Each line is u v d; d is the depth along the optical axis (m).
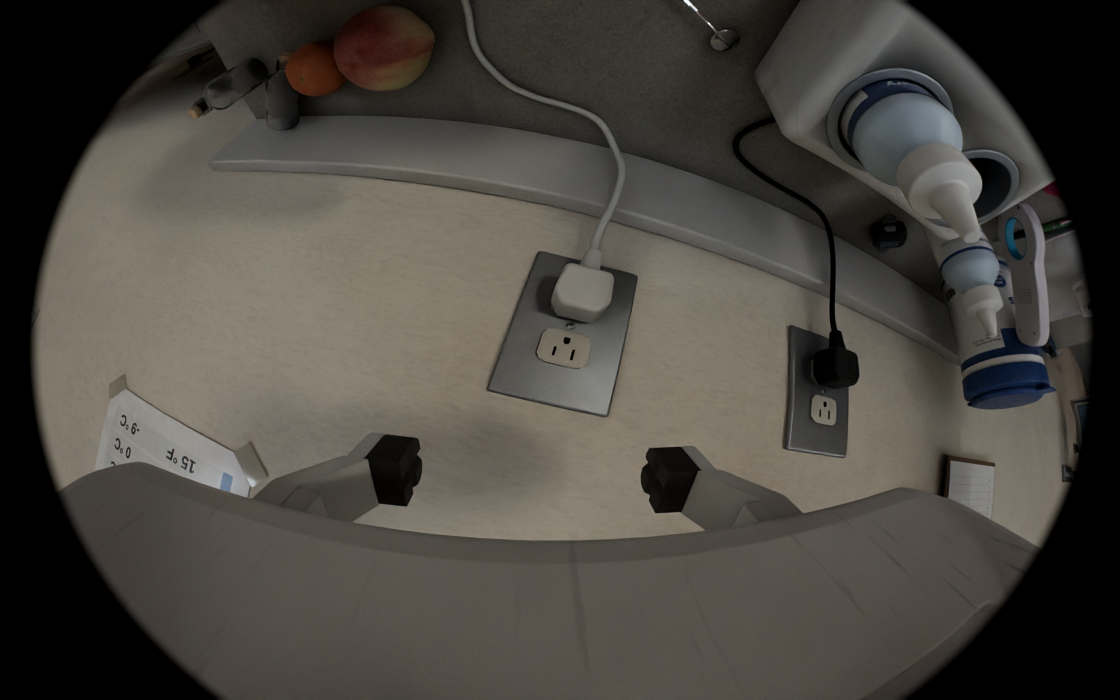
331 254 0.224
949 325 0.300
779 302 0.270
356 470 0.069
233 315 0.195
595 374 0.217
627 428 0.213
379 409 0.194
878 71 0.067
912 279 0.305
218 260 0.207
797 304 0.273
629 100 0.221
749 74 0.165
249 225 0.223
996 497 0.246
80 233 0.178
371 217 0.240
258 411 0.178
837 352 0.221
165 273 0.193
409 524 0.173
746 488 0.071
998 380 0.174
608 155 0.275
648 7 0.133
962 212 0.058
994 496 0.246
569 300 0.200
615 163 0.271
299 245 0.223
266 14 0.116
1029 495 0.266
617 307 0.235
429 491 0.183
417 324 0.216
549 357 0.214
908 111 0.063
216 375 0.179
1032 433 0.323
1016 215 0.126
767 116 0.197
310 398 0.188
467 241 0.243
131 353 0.164
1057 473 0.322
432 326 0.217
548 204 0.261
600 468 0.202
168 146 0.247
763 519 0.058
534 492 0.192
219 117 0.275
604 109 0.236
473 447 0.196
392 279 0.225
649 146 0.267
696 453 0.091
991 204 0.091
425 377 0.206
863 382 0.258
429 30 0.151
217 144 0.254
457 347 0.215
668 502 0.084
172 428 0.156
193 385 0.172
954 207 0.060
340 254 0.225
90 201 0.194
